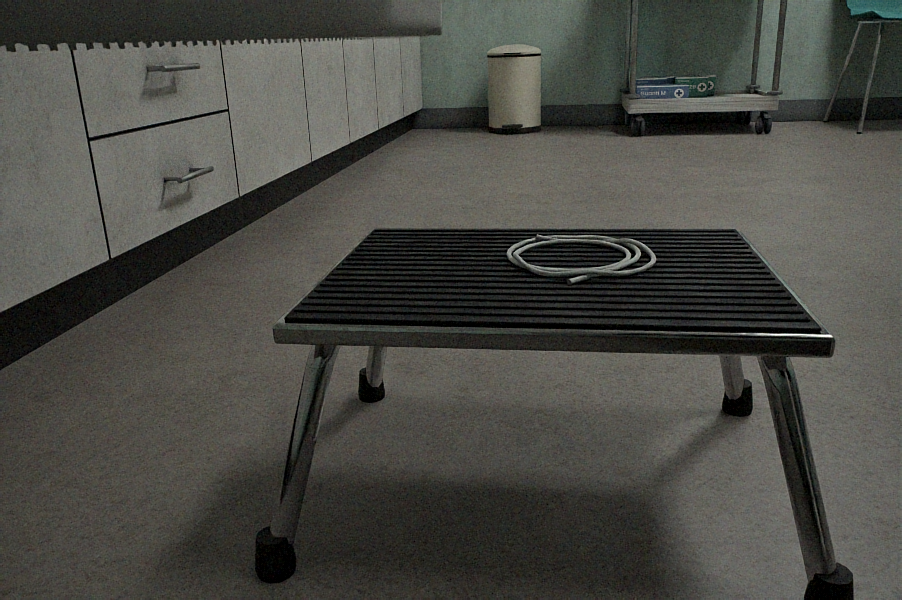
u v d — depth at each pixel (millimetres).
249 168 1714
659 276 626
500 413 873
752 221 1706
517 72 3360
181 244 1534
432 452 795
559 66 3605
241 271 1470
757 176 2229
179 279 1433
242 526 684
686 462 759
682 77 3315
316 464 780
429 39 3655
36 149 1026
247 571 624
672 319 536
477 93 3703
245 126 1689
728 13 3422
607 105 3618
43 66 1037
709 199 1947
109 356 1080
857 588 580
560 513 685
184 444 830
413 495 721
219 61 1559
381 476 754
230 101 1613
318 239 1692
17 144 990
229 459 796
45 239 1046
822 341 505
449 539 655
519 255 704
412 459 783
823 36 3394
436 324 552
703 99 3106
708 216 1768
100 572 630
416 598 587
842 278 1296
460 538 656
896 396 877
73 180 1103
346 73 2452
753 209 1820
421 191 2194
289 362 1036
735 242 718
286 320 570
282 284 1379
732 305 559
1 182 963
